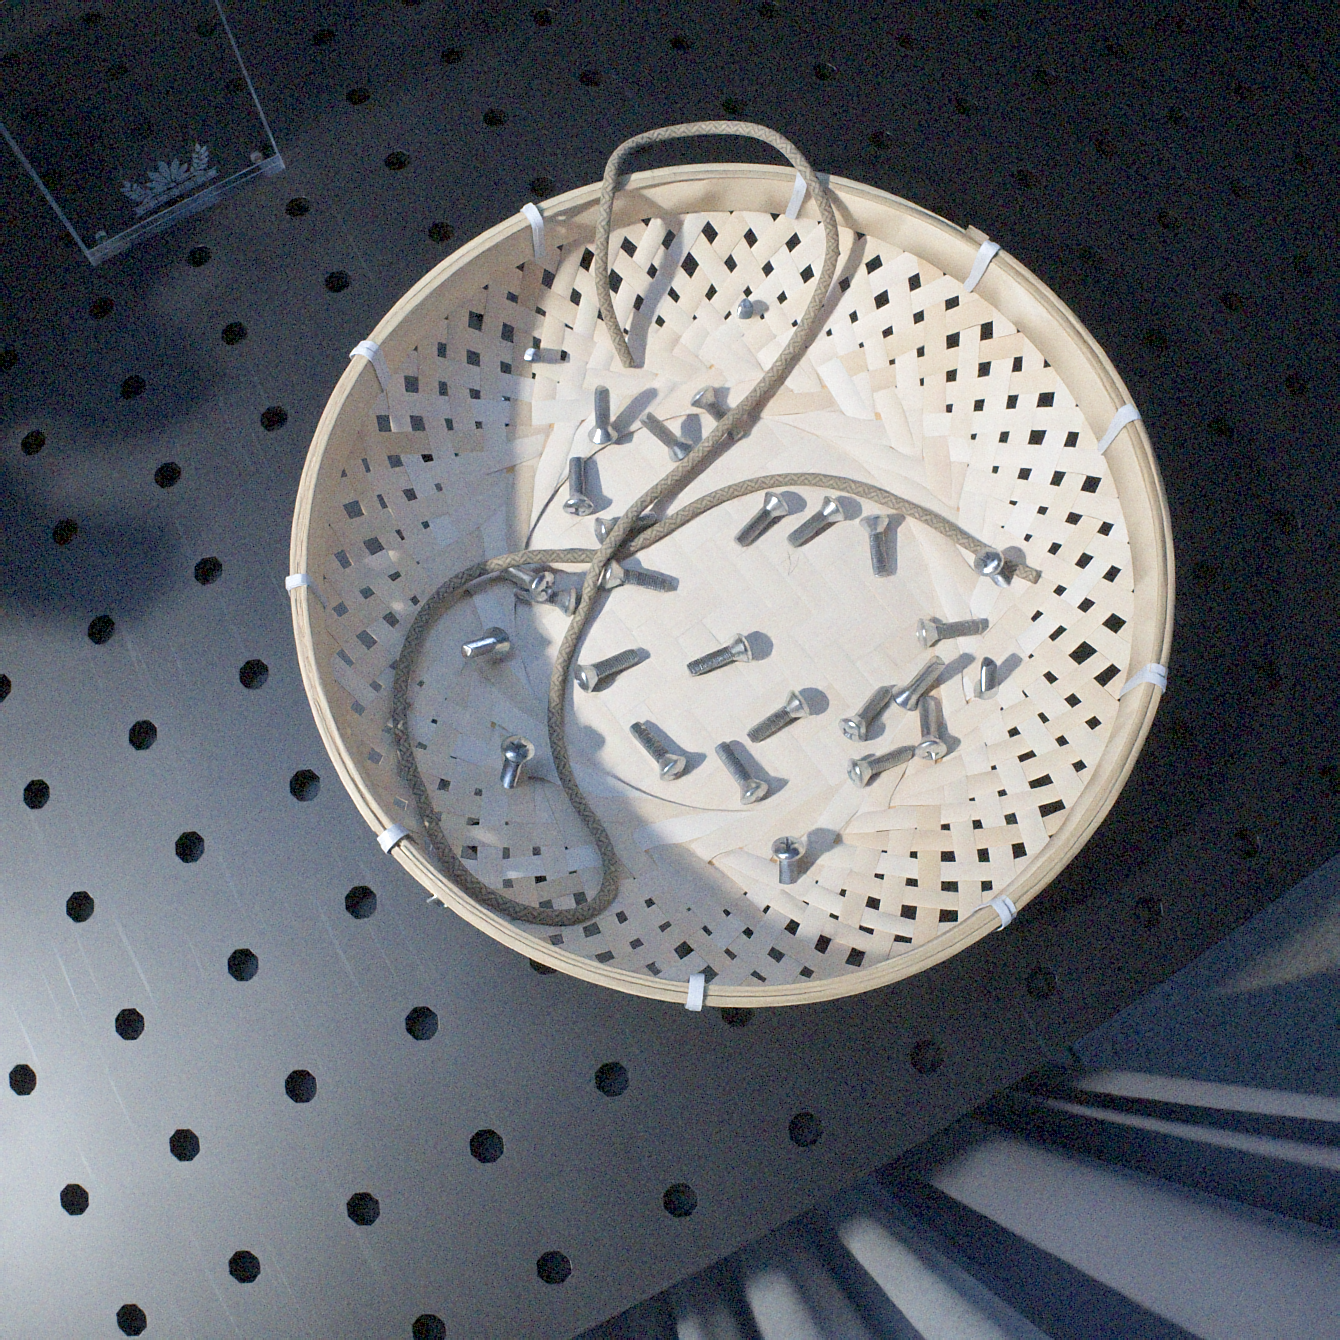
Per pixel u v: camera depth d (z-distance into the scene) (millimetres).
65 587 458
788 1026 410
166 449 474
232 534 463
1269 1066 1162
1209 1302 418
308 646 370
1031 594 437
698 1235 390
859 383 469
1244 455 473
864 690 443
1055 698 416
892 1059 407
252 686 458
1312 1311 349
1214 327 491
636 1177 396
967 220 505
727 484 467
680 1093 404
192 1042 408
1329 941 1199
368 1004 413
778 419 473
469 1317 382
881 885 404
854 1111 402
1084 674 411
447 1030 410
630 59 532
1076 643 418
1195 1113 711
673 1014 412
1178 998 1185
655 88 526
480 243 413
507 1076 406
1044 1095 1010
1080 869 425
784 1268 771
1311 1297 355
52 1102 401
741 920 401
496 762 427
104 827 430
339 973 416
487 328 448
